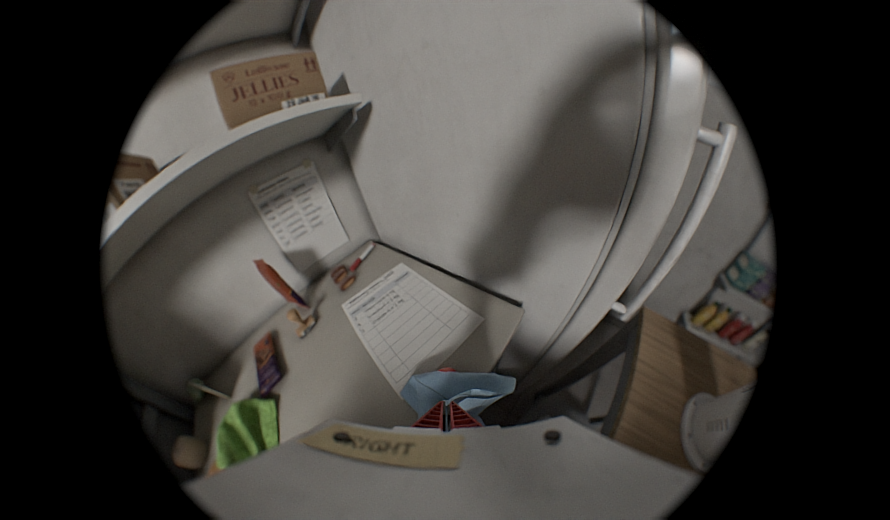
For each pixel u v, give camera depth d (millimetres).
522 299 355
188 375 213
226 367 298
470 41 118
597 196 155
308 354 324
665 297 597
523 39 91
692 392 90
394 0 97
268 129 163
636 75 54
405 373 275
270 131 174
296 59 140
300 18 122
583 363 424
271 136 196
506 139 188
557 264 250
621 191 132
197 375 240
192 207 198
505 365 642
